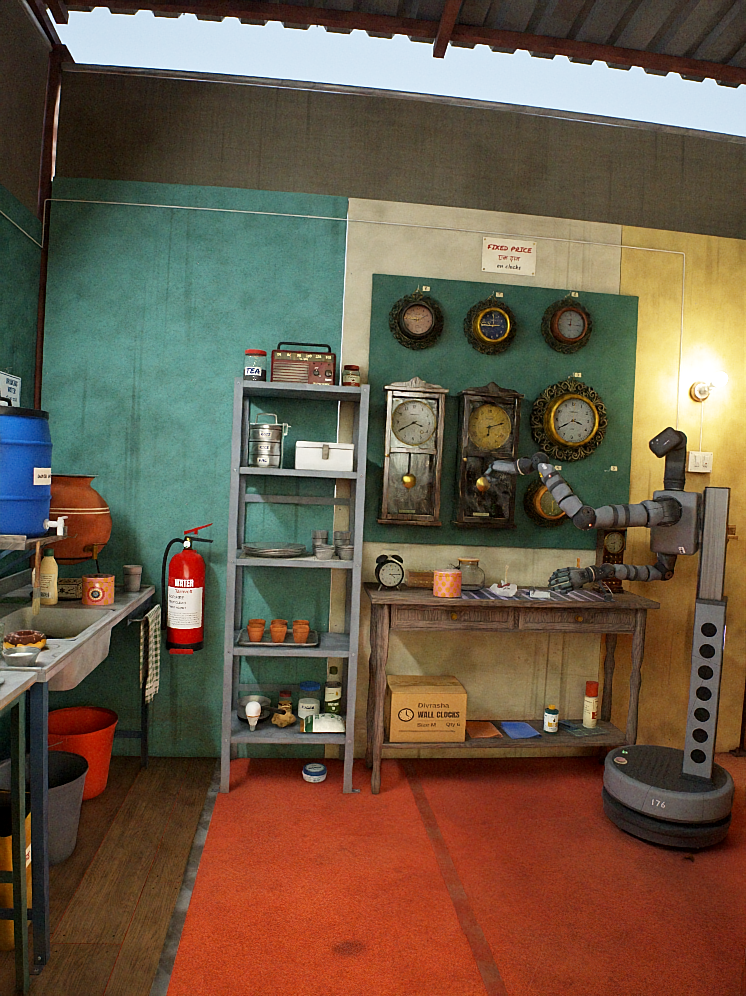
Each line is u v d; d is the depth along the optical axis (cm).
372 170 275.5
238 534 272.2
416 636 283.0
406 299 272.2
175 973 152.8
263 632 269.7
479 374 280.2
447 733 255.1
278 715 256.6
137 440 267.6
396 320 272.1
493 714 288.0
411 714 253.3
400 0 265.8
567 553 288.7
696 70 288.2
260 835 217.6
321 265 272.8
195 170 268.3
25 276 247.1
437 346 277.9
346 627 278.4
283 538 275.4
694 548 220.8
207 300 268.4
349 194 275.1
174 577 255.5
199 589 258.3
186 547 258.7
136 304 265.5
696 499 218.9
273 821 227.1
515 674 288.3
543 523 285.7
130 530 268.7
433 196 279.2
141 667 231.4
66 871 190.0
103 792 239.8
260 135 270.8
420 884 194.4
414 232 276.3
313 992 149.5
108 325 264.6
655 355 289.7
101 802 232.3
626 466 288.8
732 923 178.0
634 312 286.6
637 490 291.1
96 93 262.3
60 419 264.0
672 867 206.3
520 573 286.8
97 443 266.0
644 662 294.6
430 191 279.0
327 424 275.6
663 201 290.0
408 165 277.5
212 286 268.4
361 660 280.8
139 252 264.8
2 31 217.2
